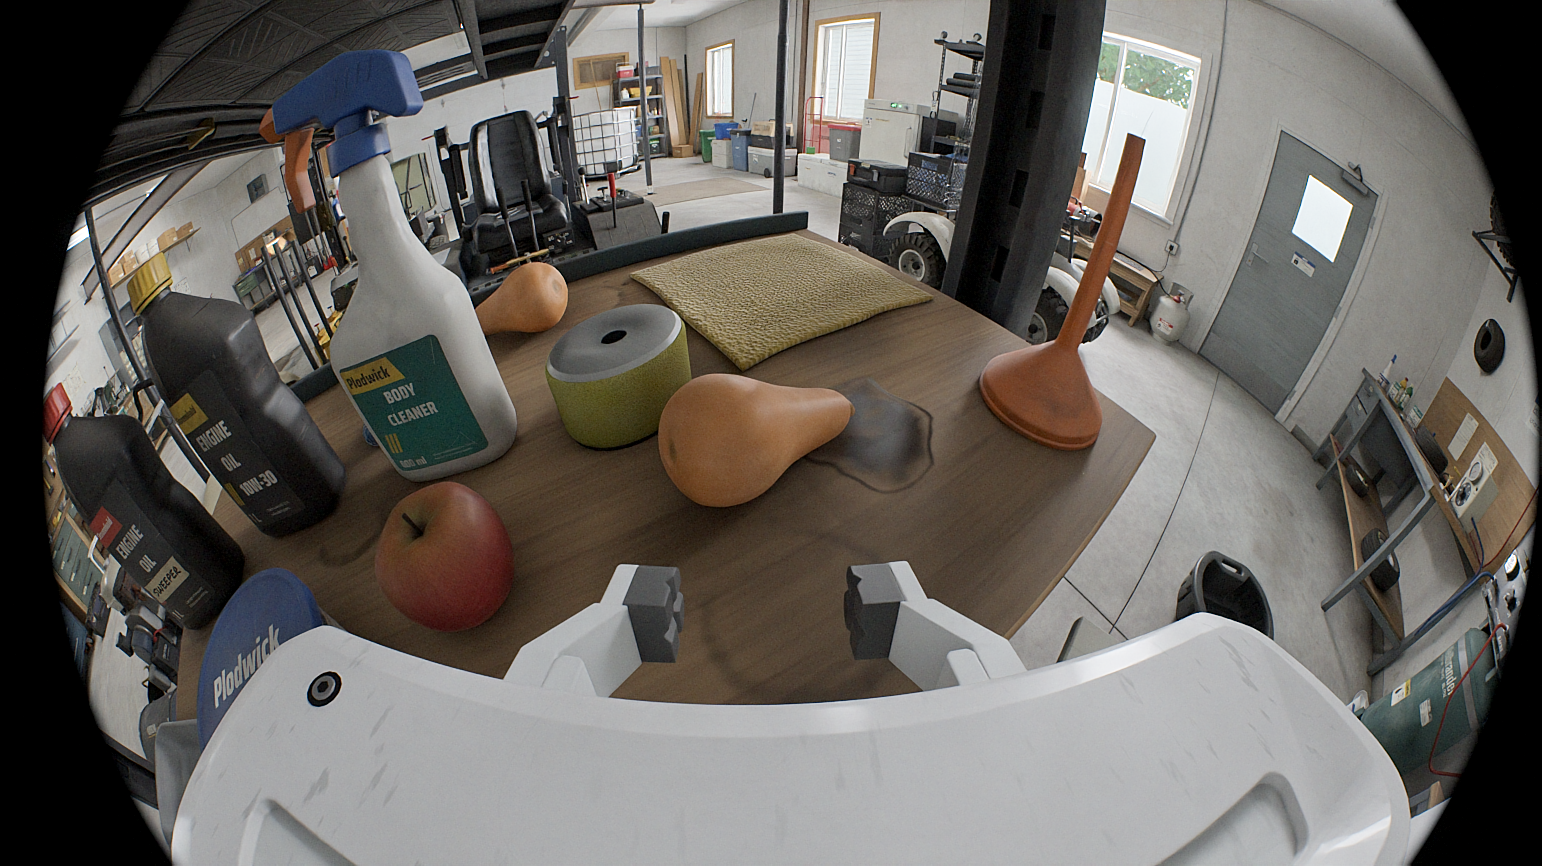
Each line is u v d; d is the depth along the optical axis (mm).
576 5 2381
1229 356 2120
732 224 520
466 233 1465
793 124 5174
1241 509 1263
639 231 1647
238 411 107
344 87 70
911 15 2887
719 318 360
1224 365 2183
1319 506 1239
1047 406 264
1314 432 1553
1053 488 241
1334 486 1356
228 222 2162
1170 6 1068
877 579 92
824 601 189
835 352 339
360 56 65
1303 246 1238
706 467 181
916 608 82
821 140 4858
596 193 4813
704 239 512
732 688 158
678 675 160
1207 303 2146
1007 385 285
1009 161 480
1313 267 1222
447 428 203
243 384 107
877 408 290
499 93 4923
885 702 51
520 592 179
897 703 51
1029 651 941
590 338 242
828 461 252
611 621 76
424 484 221
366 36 463
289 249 3467
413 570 117
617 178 5593
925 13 2762
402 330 156
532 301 315
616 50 5637
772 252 492
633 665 83
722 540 211
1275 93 832
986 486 242
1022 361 285
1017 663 63
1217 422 1738
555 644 66
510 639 161
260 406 124
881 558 206
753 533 215
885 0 2964
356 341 144
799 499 231
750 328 351
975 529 219
